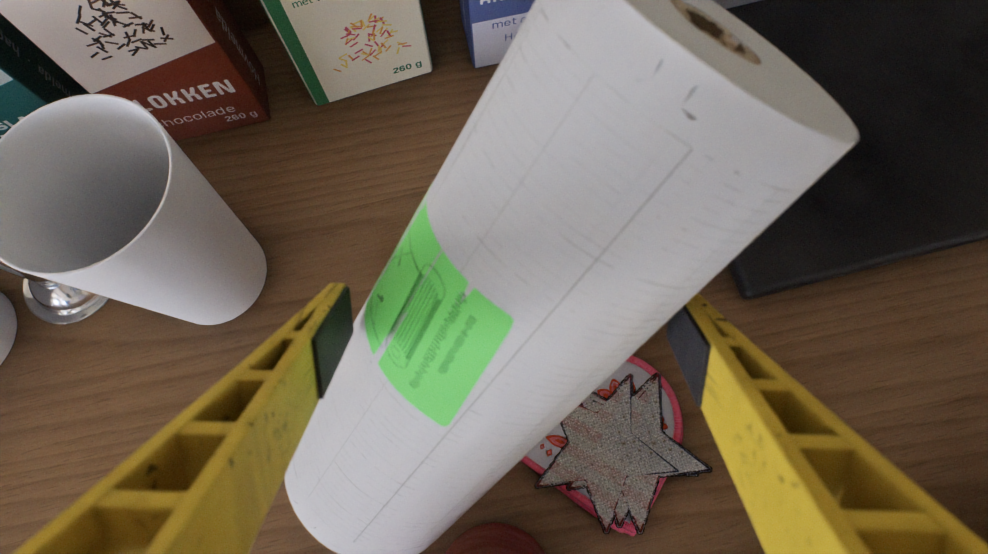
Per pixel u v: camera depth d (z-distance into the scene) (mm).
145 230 223
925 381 309
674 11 103
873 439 302
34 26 270
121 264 227
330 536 184
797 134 91
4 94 308
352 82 362
